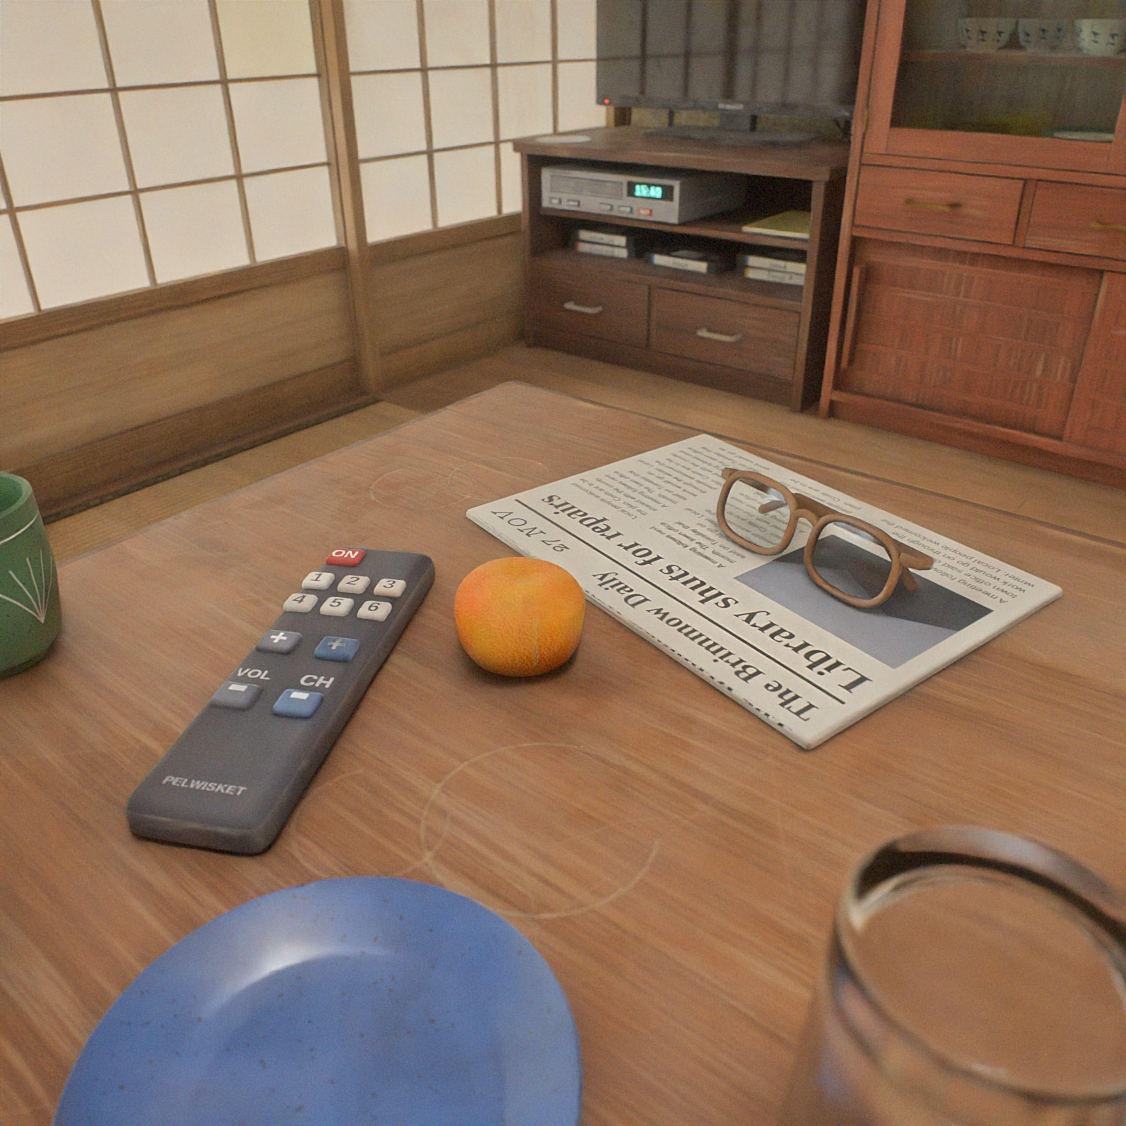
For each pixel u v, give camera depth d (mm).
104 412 1619
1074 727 401
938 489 1573
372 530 567
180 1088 262
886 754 389
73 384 1563
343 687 405
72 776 383
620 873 337
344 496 608
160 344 1660
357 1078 266
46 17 1374
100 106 1473
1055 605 485
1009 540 546
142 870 340
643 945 310
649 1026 285
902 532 544
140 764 389
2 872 339
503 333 2268
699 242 2280
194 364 1723
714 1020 286
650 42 2054
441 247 2033
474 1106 258
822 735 394
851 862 339
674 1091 267
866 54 1533
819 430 1802
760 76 1930
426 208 2002
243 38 1616
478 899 328
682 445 659
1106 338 1479
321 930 303
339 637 430
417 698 426
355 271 1893
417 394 2003
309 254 1827
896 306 1693
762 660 438
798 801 366
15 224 1419
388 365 2022
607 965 304
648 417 722
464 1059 271
